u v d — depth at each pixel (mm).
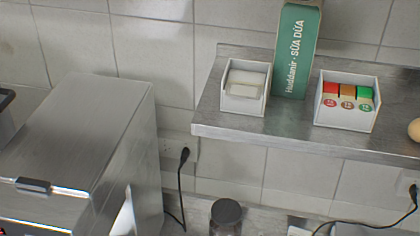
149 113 995
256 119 825
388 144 777
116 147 824
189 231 1299
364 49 928
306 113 842
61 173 762
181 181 1324
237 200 1318
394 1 851
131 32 1026
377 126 815
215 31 977
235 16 943
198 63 1041
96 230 776
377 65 929
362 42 919
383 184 1156
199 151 1214
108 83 975
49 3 1024
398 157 759
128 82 980
